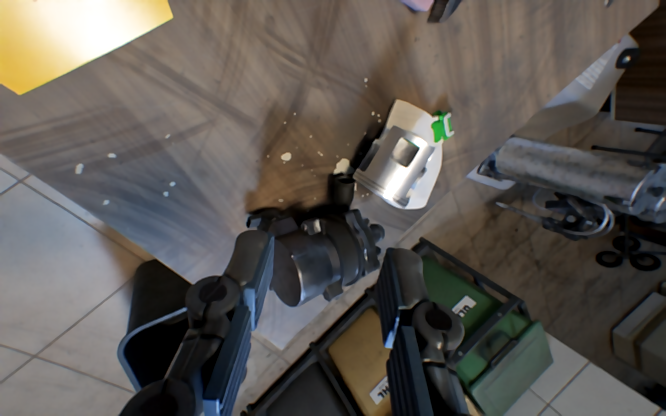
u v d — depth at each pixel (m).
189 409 0.078
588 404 1.454
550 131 1.619
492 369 1.308
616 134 2.336
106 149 0.276
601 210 1.659
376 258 0.350
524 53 0.451
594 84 1.394
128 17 0.247
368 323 1.696
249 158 0.331
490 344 1.371
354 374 1.562
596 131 2.220
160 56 0.269
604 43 0.515
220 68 0.290
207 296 0.101
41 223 1.027
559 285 2.873
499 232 2.188
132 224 0.306
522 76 0.466
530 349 1.370
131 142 0.281
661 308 3.704
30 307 1.101
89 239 1.096
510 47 0.436
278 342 0.445
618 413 1.406
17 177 0.965
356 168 0.396
